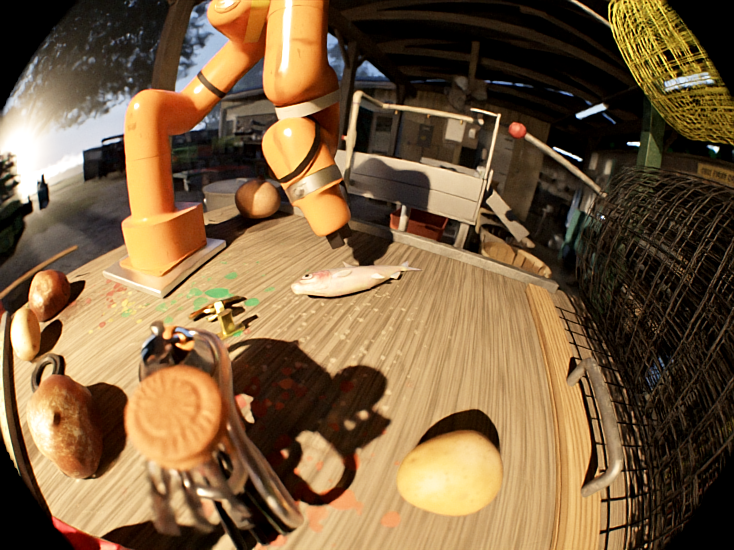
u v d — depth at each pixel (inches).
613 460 3.43
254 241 18.21
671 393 3.28
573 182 297.92
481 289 16.71
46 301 5.37
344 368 9.43
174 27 24.60
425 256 20.21
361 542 3.92
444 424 7.64
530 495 4.87
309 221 11.95
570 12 38.04
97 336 6.93
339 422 7.33
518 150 197.66
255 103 278.79
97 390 4.94
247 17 6.55
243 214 21.07
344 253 18.47
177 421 2.27
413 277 16.77
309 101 9.65
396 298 14.29
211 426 2.44
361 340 10.96
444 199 39.09
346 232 13.90
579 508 3.35
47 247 53.88
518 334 12.65
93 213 101.00
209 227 19.60
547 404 8.33
